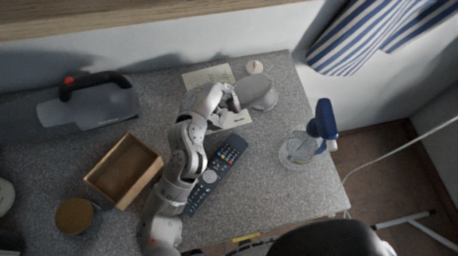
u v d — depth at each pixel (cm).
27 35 28.4
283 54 83.8
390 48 92.2
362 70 107.8
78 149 69.0
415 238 154.5
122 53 70.7
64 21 28.0
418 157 171.8
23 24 27.2
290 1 32.6
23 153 67.8
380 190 163.3
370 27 70.8
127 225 63.3
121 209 62.9
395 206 160.5
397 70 114.7
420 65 115.6
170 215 55.2
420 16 79.5
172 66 79.6
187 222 64.4
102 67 73.4
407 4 71.4
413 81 128.2
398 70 114.9
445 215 160.4
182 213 65.0
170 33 68.6
